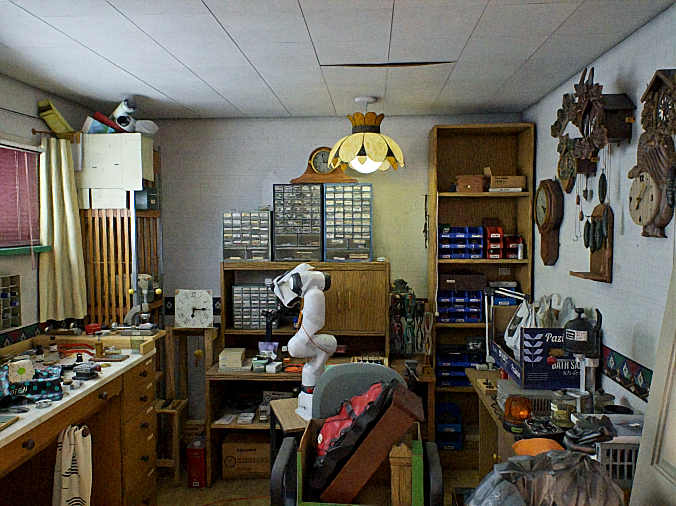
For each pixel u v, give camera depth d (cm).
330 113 343.5
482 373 292.0
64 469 193.4
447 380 330.9
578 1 169.9
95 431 236.7
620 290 209.4
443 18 183.2
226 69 243.4
